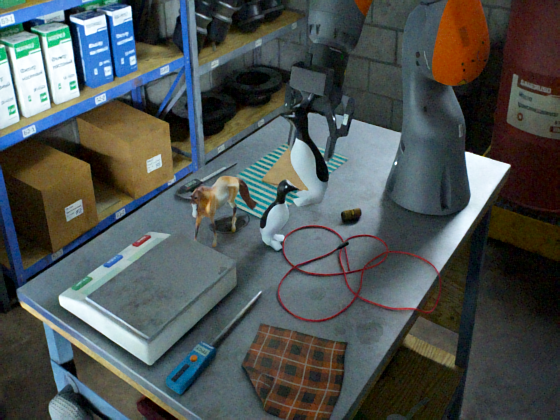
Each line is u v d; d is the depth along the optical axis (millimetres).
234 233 1520
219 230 1531
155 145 3210
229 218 1576
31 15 2463
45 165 2870
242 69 4402
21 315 2694
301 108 1061
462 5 1362
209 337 1217
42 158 2930
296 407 1068
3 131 2513
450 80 1451
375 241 1482
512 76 2914
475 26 1377
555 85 2748
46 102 2686
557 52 2693
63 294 1278
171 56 3271
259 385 1099
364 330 1227
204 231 1529
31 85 2606
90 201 2932
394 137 1957
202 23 3431
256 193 1675
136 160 3132
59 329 1288
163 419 1649
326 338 1210
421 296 1311
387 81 4086
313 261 1419
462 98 3307
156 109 3880
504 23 3494
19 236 2933
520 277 2860
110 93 2902
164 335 1160
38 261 2769
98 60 2877
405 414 1920
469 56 1393
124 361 1167
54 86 2708
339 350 1180
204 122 3727
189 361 1134
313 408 1066
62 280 1375
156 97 3856
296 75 1001
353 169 1785
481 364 2413
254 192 1680
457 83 1450
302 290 1333
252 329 1234
